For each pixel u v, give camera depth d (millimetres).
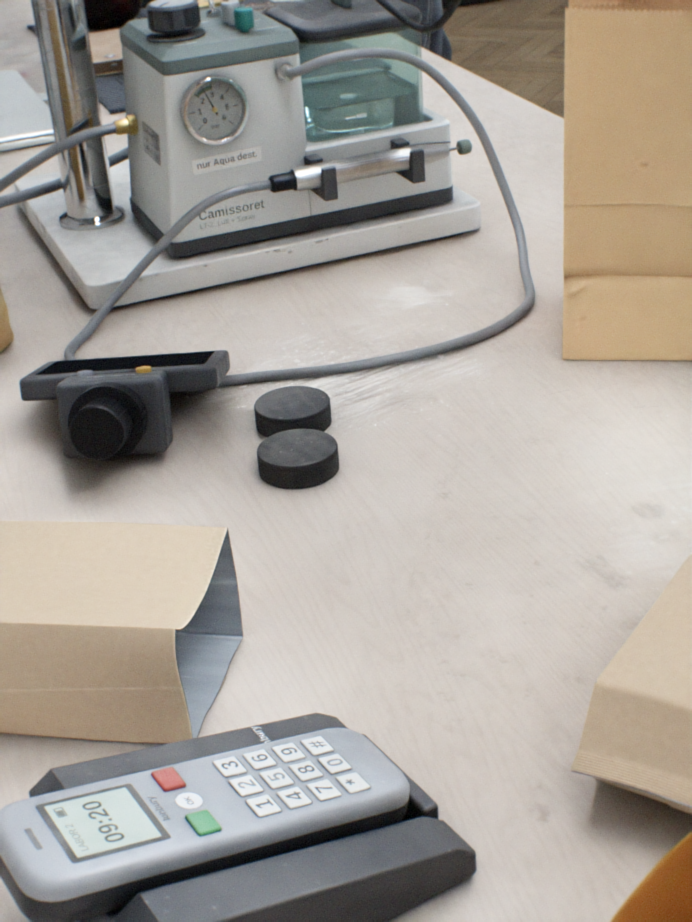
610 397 869
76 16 1065
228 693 645
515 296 1014
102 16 1845
